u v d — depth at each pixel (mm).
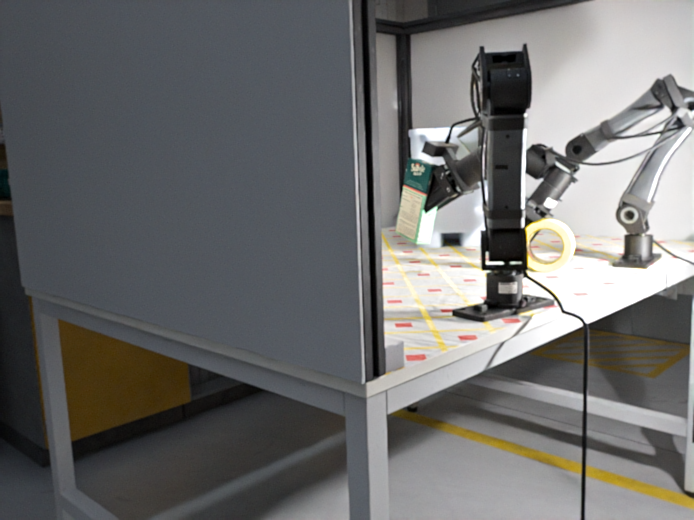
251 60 903
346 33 779
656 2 1876
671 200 1922
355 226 812
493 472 2151
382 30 2363
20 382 2329
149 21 1062
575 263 1624
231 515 1955
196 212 1045
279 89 872
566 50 2074
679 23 1843
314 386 931
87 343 2314
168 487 2135
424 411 2671
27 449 2387
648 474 2100
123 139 1171
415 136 1907
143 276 1189
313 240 867
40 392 2218
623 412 2057
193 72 999
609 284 1372
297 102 852
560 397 2199
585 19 2020
